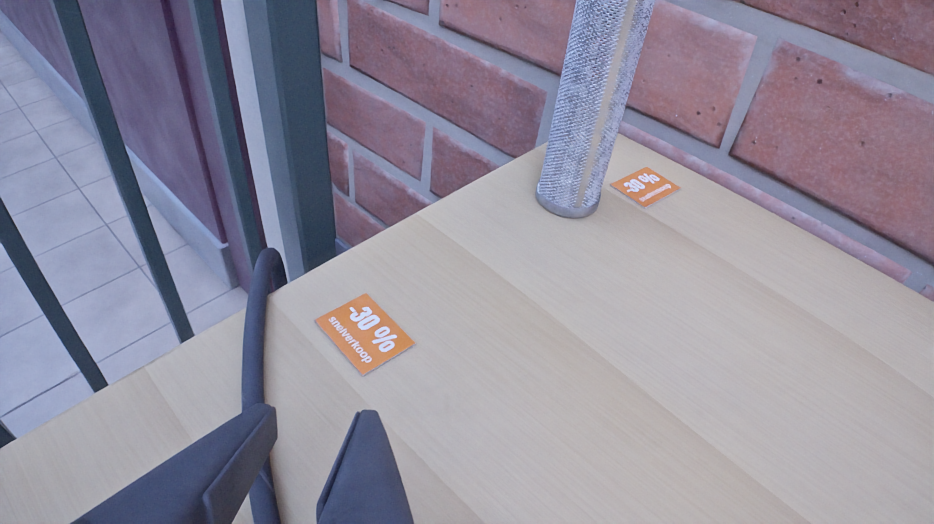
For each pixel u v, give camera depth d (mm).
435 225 244
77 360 512
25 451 154
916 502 165
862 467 174
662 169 292
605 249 242
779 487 167
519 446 172
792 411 188
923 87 219
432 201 510
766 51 259
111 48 1079
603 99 215
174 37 833
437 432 173
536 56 352
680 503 162
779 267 243
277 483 156
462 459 167
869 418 188
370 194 573
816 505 163
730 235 257
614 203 266
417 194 518
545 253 236
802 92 253
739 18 260
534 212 256
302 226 629
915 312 230
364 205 592
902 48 217
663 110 309
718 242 252
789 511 162
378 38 452
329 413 174
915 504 165
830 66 240
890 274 262
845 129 247
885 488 168
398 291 214
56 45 1458
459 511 155
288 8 472
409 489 159
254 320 189
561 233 247
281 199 625
